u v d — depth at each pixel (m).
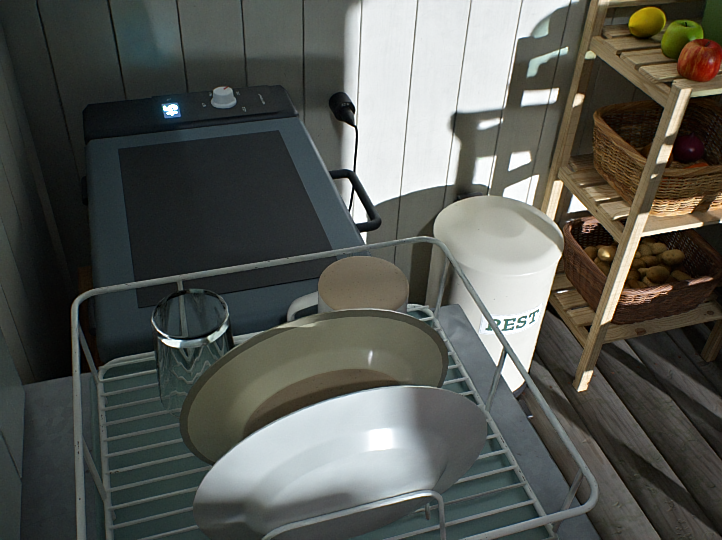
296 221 1.010
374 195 1.661
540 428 1.711
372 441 0.440
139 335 0.841
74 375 0.575
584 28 1.530
